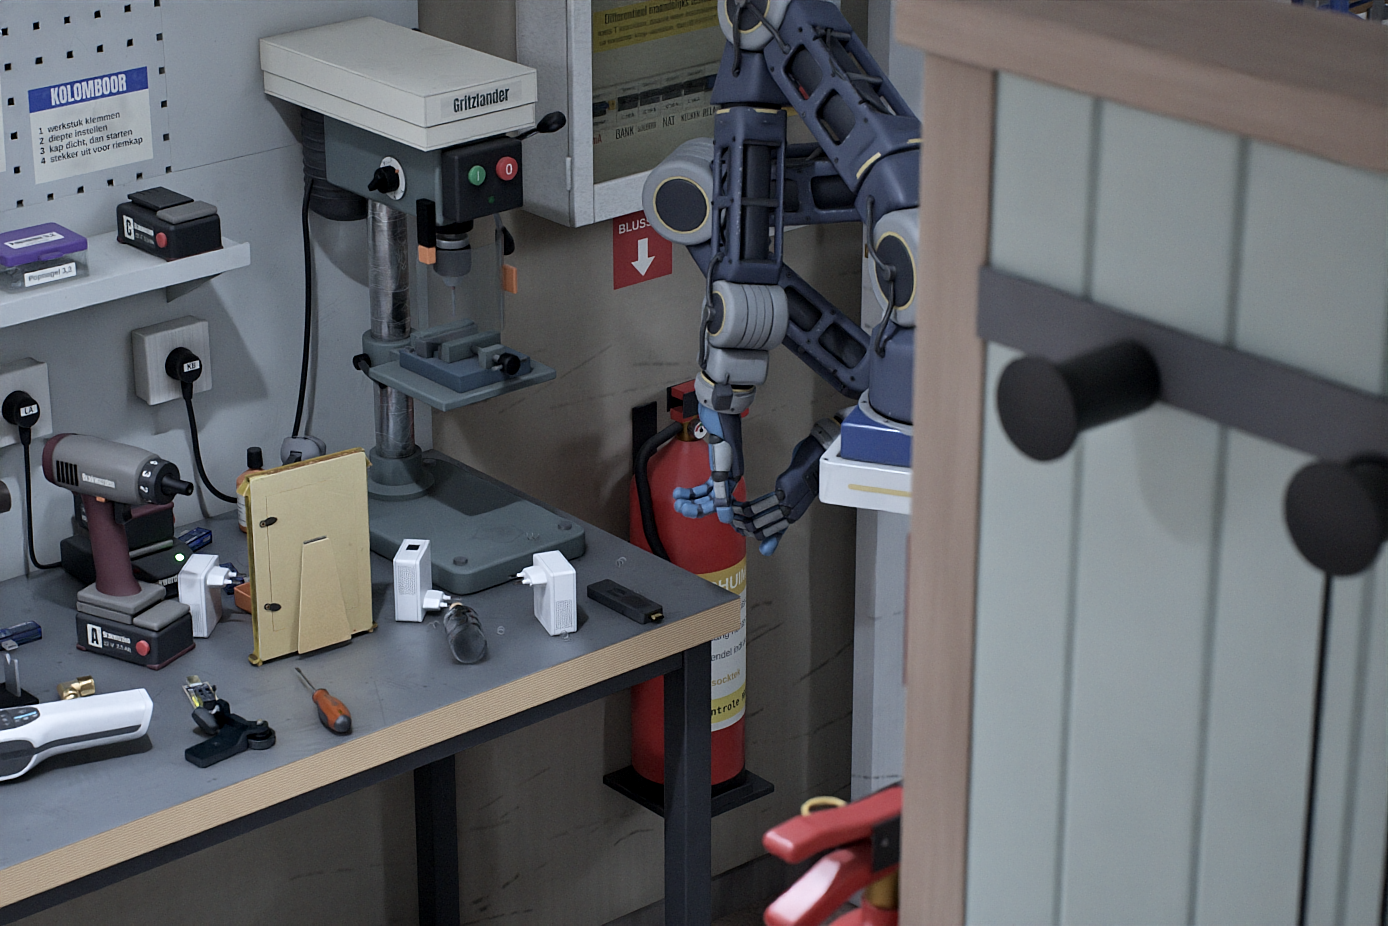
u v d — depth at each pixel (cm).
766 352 330.1
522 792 419.4
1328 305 156.1
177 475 327.7
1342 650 161.0
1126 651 173.2
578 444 407.5
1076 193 167.6
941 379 179.2
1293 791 166.1
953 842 188.7
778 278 328.5
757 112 325.5
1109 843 178.2
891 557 430.9
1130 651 173.0
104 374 354.6
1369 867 163.3
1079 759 178.4
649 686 414.4
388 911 410.1
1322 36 160.2
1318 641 155.3
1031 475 175.7
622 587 346.5
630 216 401.5
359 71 340.8
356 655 334.5
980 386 176.9
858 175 311.5
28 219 342.5
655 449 415.9
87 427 355.2
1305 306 157.2
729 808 420.0
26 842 298.1
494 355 346.7
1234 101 155.5
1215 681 168.6
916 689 187.8
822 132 315.9
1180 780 172.5
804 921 196.4
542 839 424.4
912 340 306.1
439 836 401.1
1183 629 169.4
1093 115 165.3
